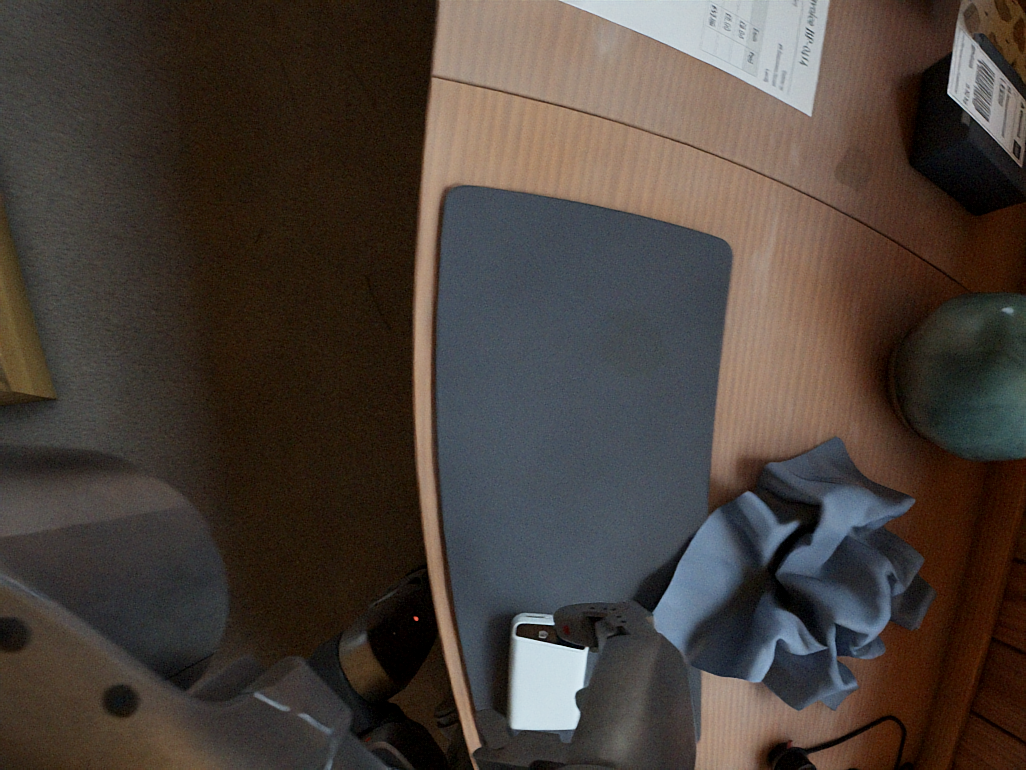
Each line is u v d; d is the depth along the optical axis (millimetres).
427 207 121
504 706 317
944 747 672
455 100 90
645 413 273
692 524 340
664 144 164
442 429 201
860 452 396
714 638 399
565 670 316
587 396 244
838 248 269
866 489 356
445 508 227
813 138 199
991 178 235
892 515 376
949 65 165
